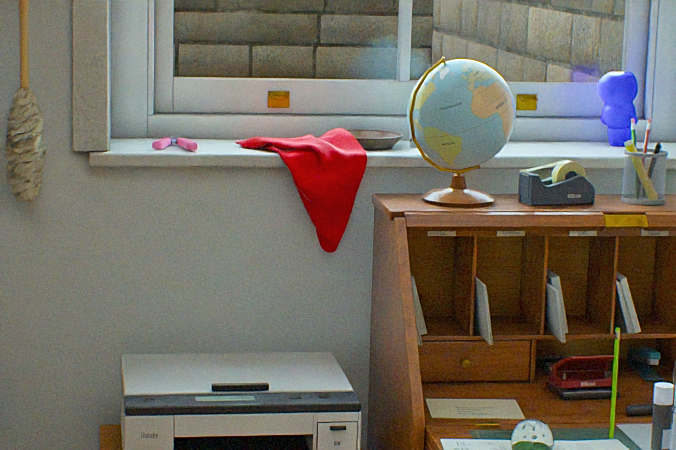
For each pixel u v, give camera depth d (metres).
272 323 3.072
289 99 3.222
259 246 3.040
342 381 2.816
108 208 2.984
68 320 3.011
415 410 2.668
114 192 2.980
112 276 3.008
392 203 2.914
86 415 3.049
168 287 3.028
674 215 2.911
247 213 3.025
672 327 3.027
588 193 2.966
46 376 3.024
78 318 3.013
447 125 2.834
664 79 3.311
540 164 3.064
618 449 2.577
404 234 2.816
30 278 2.985
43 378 3.023
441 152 2.872
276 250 3.047
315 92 3.228
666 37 3.295
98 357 3.032
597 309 3.048
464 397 2.851
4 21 2.894
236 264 3.040
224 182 3.008
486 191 3.088
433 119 2.845
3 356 3.004
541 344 3.123
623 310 2.973
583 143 3.276
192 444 2.738
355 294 3.086
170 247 3.015
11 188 2.907
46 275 2.989
